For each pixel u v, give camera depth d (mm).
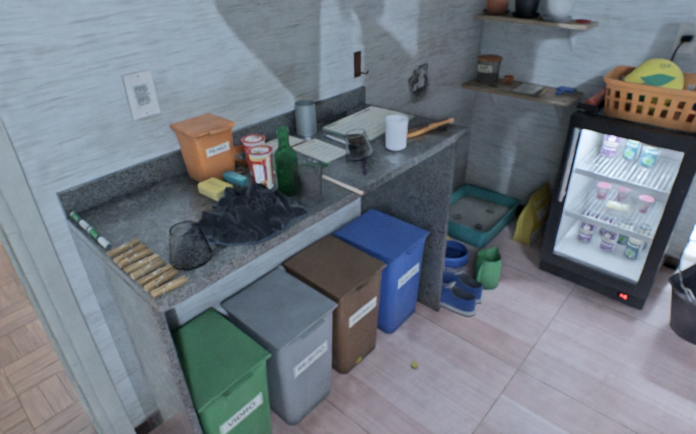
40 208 1107
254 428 1431
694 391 1680
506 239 2569
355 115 1742
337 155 1426
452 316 2059
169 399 1149
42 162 1078
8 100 985
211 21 1293
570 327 1978
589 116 1827
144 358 1157
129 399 1497
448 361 1842
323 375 1632
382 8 1820
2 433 1623
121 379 1448
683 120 1647
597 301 2111
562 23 2050
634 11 1982
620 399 1654
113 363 1407
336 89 1769
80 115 1110
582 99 2282
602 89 1981
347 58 1761
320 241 1844
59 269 1181
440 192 1794
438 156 1732
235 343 1387
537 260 2395
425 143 1501
